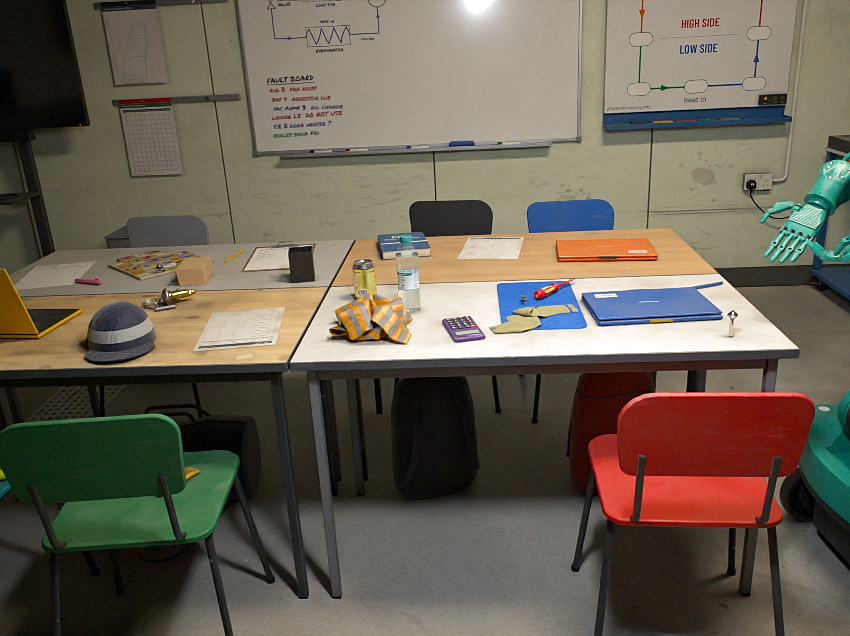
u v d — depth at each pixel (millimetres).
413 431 2447
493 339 1914
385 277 2465
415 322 2058
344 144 4260
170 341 2015
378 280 2438
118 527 1716
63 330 2139
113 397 3437
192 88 4209
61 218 4506
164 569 2279
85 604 2150
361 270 2207
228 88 4199
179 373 1864
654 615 1999
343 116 4207
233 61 4148
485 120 4178
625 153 4218
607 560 1710
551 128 4176
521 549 2283
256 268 2627
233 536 2416
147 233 3330
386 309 1930
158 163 4341
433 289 2322
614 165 4244
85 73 4209
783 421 1463
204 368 1856
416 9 3999
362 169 4318
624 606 2036
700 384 2394
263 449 2931
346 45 4078
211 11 4065
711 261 4405
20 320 2049
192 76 4187
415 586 2152
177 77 4193
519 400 3215
